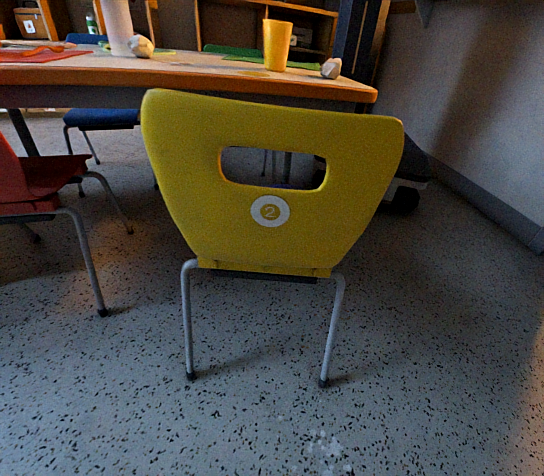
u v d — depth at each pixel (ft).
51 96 1.417
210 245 1.113
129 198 3.354
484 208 4.155
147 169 4.055
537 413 1.728
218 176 0.815
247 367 1.827
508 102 3.648
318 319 2.208
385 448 1.516
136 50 1.696
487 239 3.541
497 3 3.618
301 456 1.452
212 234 1.053
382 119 0.668
